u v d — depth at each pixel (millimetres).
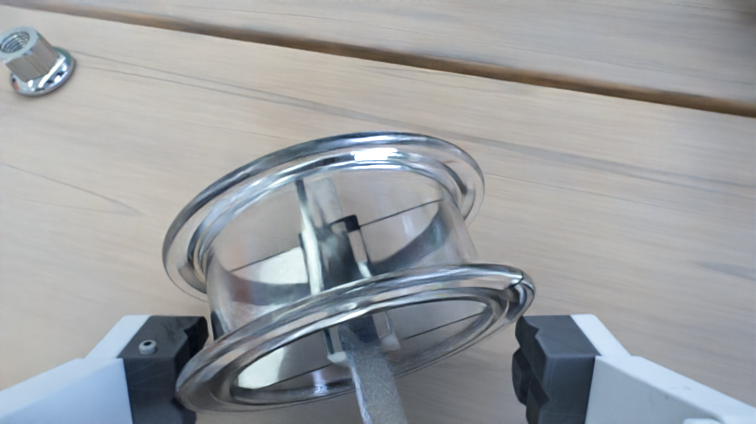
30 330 135
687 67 155
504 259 132
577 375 87
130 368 83
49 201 154
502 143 148
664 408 76
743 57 154
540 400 90
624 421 82
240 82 169
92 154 161
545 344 89
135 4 193
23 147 165
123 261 142
